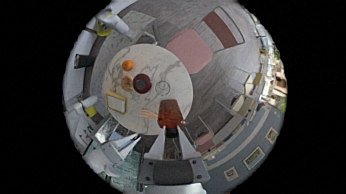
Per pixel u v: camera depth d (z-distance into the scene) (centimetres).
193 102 125.0
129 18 21.4
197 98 123.1
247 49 92.0
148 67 28.3
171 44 48.0
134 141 18.3
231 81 121.2
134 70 27.7
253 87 148.9
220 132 169.2
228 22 62.6
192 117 138.3
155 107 35.9
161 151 8.9
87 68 58.9
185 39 47.2
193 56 53.9
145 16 24.4
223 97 132.8
